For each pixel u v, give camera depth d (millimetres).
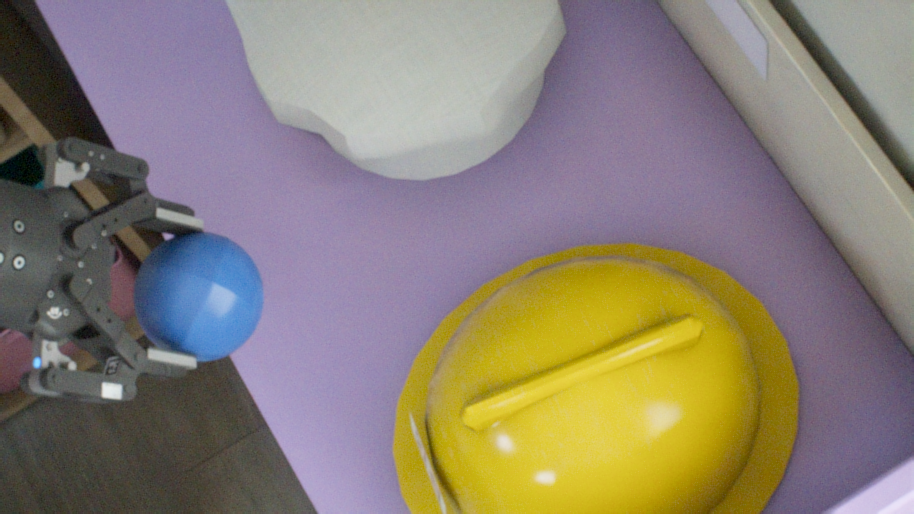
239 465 2276
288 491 2255
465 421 958
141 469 2293
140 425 2314
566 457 954
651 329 959
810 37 967
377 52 1010
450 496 1016
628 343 955
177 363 986
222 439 2292
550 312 979
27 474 2313
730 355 986
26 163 2084
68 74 2391
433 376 1027
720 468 984
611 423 950
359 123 1015
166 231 1015
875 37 870
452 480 999
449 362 1008
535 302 989
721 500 1017
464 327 1023
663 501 971
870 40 880
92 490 2293
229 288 988
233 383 2315
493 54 1014
